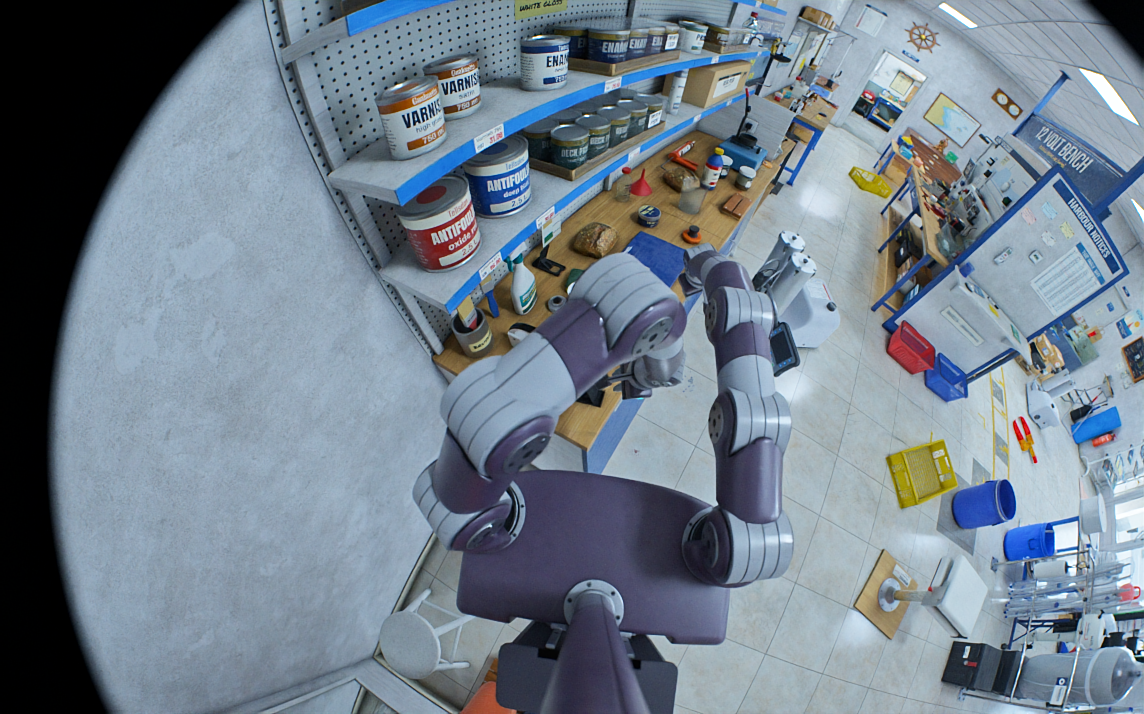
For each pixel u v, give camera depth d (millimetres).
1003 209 1719
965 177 2338
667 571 530
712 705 1615
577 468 1309
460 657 1448
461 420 278
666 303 301
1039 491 2776
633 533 538
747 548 404
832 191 3447
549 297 1117
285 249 342
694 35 667
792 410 2248
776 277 1892
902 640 1919
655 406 2063
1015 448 2826
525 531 506
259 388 416
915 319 2484
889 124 5614
